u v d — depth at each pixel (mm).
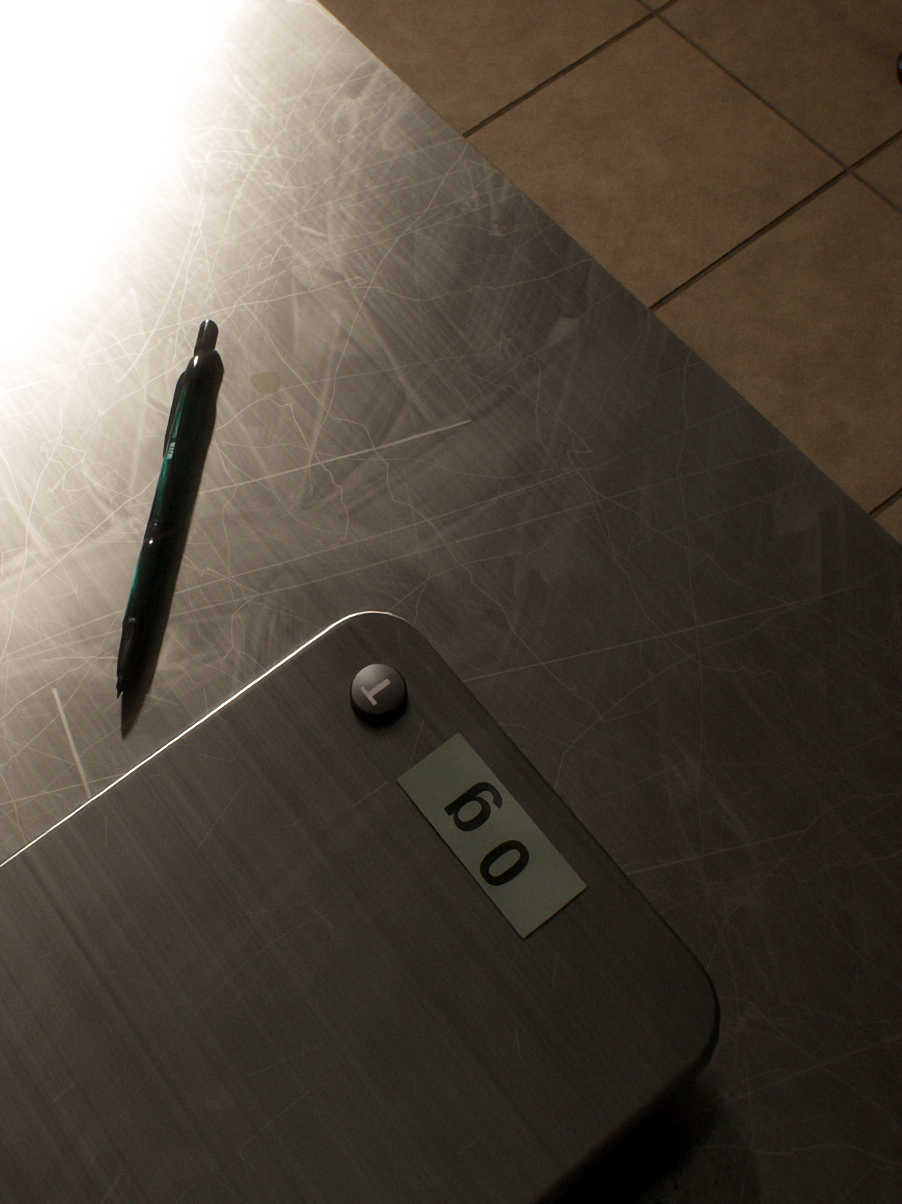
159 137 902
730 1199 609
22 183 893
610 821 686
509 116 2443
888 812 678
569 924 642
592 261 835
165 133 903
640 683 716
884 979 644
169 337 832
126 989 643
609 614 734
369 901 653
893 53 2446
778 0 2520
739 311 2231
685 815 684
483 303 827
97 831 677
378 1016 630
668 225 2315
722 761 695
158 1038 632
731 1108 625
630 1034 619
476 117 2447
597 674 720
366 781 679
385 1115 611
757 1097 626
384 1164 603
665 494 763
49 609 758
